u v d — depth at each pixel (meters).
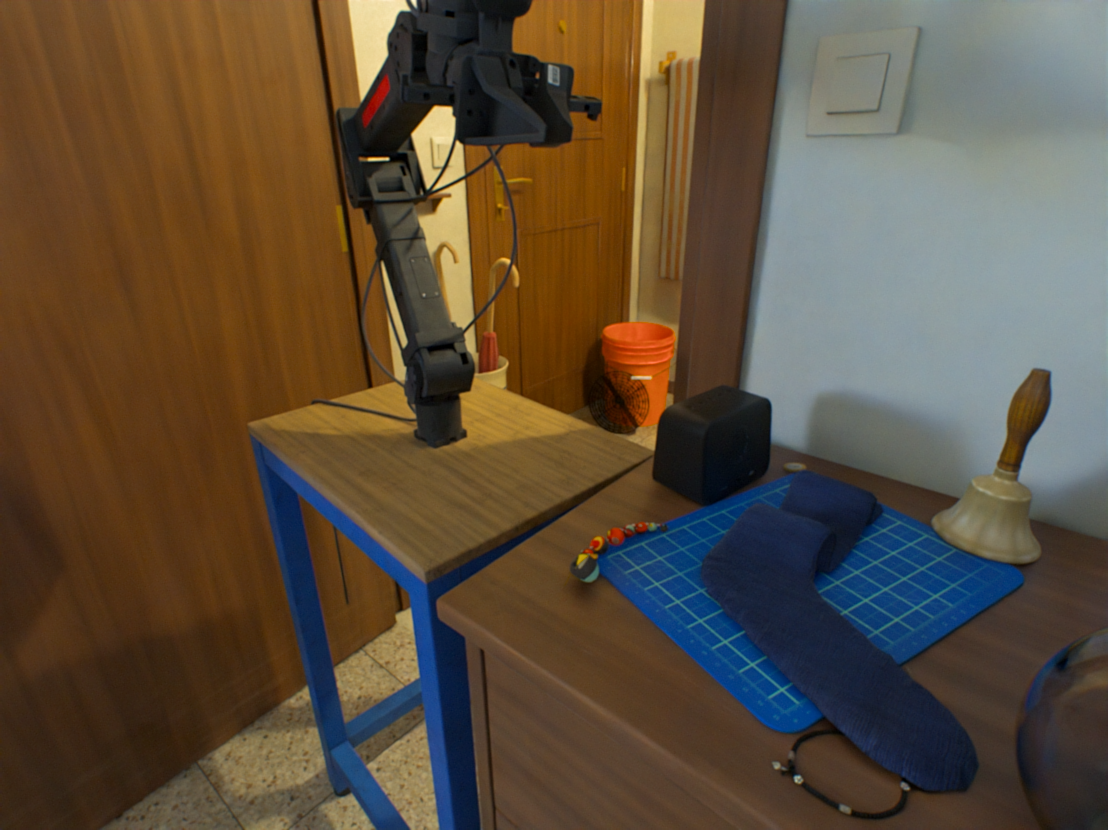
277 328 1.180
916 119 0.572
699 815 0.406
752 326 0.739
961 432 0.630
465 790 0.736
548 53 2.194
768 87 0.632
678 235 2.705
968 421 0.623
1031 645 0.454
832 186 0.635
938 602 0.491
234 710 1.322
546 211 2.397
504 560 0.553
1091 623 0.473
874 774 0.364
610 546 0.564
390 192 0.811
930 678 0.427
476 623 0.482
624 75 2.531
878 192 0.610
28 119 0.839
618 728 0.400
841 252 0.649
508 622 0.482
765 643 0.442
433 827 1.161
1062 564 0.538
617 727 0.400
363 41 1.691
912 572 0.525
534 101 0.499
